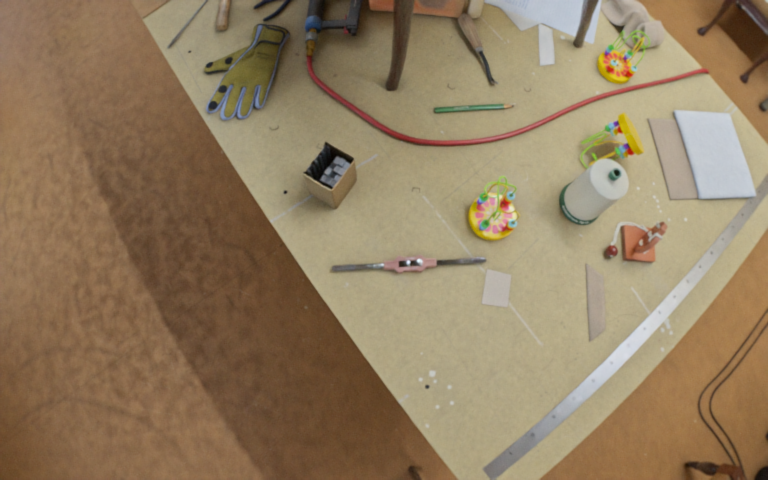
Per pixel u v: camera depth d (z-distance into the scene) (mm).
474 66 924
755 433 1407
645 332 757
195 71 917
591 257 801
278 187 836
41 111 1821
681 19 2036
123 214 1668
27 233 1638
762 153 881
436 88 905
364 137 869
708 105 915
